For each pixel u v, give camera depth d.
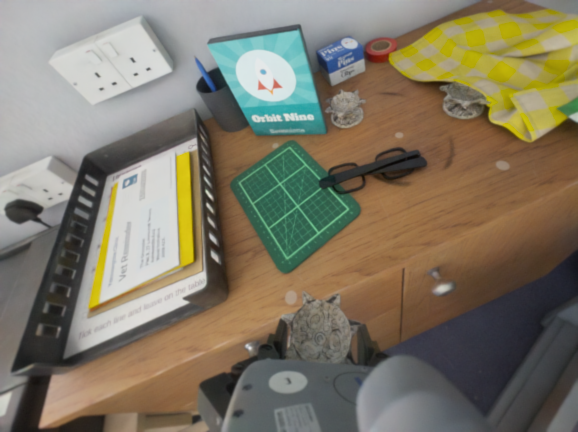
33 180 0.522
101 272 0.387
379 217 0.351
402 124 0.439
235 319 0.318
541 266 0.689
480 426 0.062
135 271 0.371
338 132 0.465
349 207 0.368
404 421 0.060
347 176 0.382
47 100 0.475
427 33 0.580
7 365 0.401
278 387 0.145
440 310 0.654
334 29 0.551
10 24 0.395
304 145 0.466
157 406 0.424
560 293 0.862
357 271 0.317
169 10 0.443
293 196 0.402
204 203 0.372
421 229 0.328
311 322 0.244
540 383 0.654
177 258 0.367
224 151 0.509
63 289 0.478
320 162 0.433
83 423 0.424
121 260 0.388
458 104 0.425
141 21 0.419
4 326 0.444
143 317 0.342
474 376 0.794
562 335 0.696
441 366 0.826
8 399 0.370
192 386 0.410
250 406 0.133
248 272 0.350
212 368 0.380
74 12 0.408
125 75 0.451
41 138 0.514
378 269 0.313
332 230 0.353
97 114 0.517
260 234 0.377
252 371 0.161
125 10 0.426
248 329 0.308
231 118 0.510
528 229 0.414
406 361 0.074
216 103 0.483
